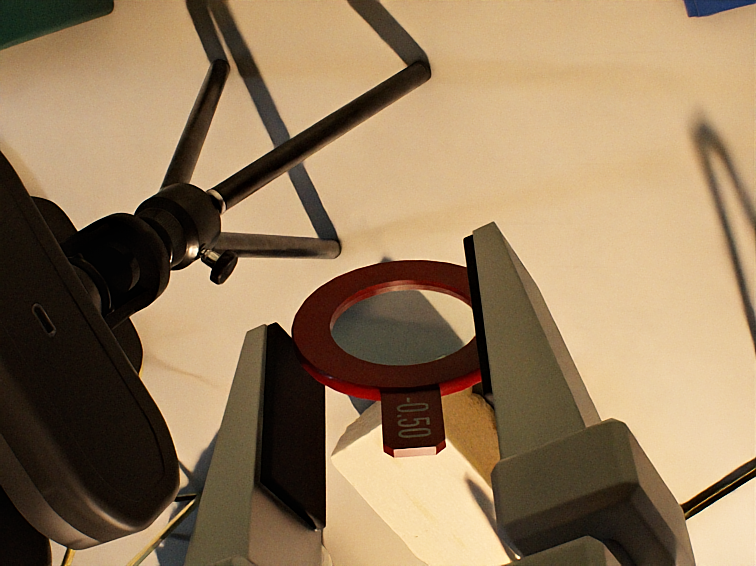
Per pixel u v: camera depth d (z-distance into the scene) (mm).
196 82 440
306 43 416
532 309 152
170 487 272
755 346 397
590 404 154
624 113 383
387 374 170
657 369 415
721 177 379
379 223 434
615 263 405
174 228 317
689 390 414
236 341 482
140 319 497
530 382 143
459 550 433
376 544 497
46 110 472
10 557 254
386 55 407
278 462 163
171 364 500
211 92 403
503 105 398
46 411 248
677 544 131
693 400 415
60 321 263
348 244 443
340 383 170
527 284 163
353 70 414
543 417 138
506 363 148
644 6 366
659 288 403
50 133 476
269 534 156
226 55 430
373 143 422
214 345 487
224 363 489
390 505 437
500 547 425
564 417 136
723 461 420
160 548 551
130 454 266
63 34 454
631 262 403
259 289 467
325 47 414
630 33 371
